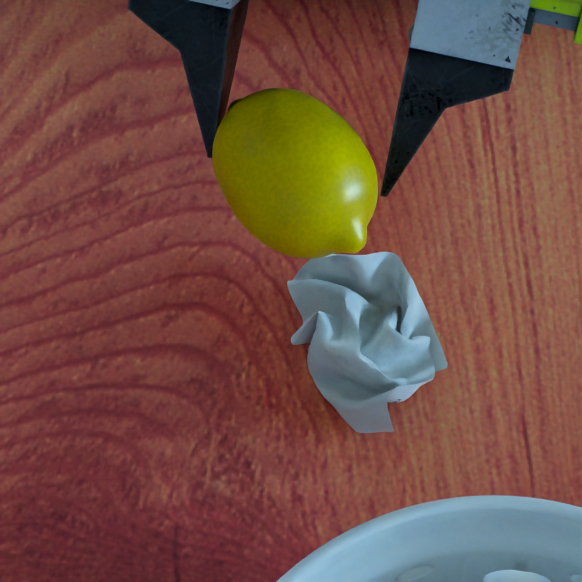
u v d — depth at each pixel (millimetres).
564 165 674
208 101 561
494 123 685
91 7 719
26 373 635
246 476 613
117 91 697
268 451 617
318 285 630
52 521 606
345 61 702
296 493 609
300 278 646
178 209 669
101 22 715
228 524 604
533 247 656
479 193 669
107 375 634
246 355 637
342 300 624
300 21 713
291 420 623
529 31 534
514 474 611
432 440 618
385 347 618
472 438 618
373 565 501
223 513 606
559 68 697
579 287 647
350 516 604
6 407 629
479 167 675
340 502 607
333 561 493
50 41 711
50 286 653
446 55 533
